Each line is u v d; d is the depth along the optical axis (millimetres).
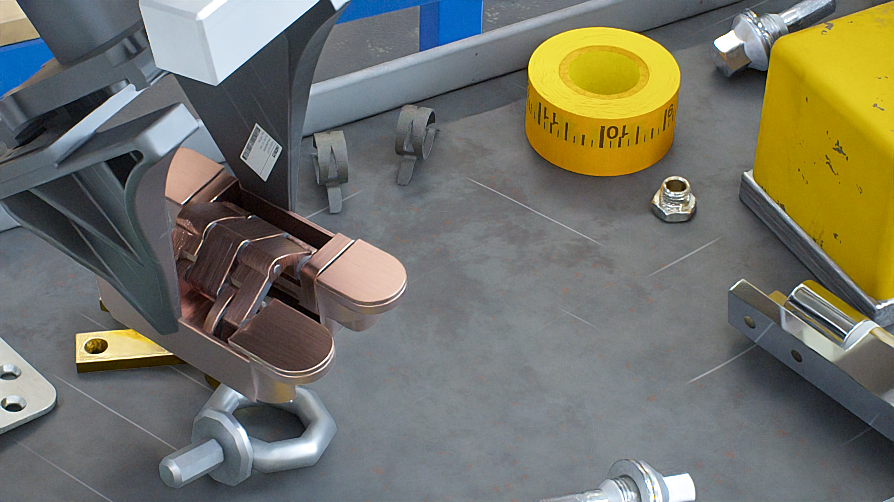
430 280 842
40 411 778
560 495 757
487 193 883
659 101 881
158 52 612
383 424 782
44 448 770
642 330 822
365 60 1986
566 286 841
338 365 805
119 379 797
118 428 778
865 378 765
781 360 799
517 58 940
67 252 717
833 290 837
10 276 839
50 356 806
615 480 732
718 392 798
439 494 757
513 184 887
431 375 802
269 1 614
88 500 751
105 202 697
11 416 774
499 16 2043
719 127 919
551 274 846
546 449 774
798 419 788
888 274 809
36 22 675
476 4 1559
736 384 801
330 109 904
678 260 853
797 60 817
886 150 779
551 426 783
